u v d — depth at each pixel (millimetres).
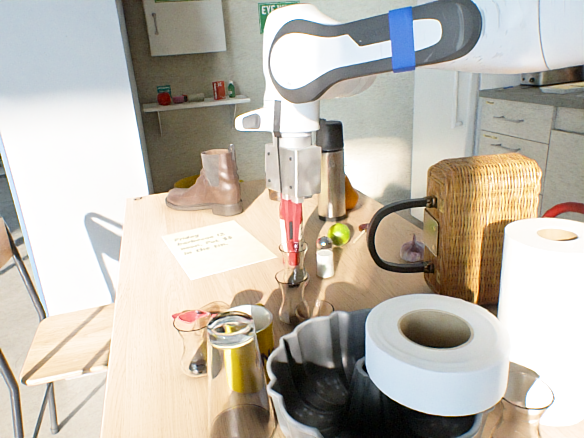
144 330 873
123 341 845
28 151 1655
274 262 1099
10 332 2333
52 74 1601
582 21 461
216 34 2714
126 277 1084
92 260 1827
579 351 569
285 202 809
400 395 518
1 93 1582
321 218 1321
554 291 548
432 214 855
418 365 497
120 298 994
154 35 2636
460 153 2649
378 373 539
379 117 3286
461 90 2562
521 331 587
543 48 491
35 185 1694
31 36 1554
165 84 2871
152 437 633
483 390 495
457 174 777
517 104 2262
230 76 2951
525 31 488
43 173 1688
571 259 531
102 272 1852
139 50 2779
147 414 673
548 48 489
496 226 799
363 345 709
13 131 1625
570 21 465
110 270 1857
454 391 491
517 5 486
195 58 2868
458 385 488
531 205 788
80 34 1585
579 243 550
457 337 582
